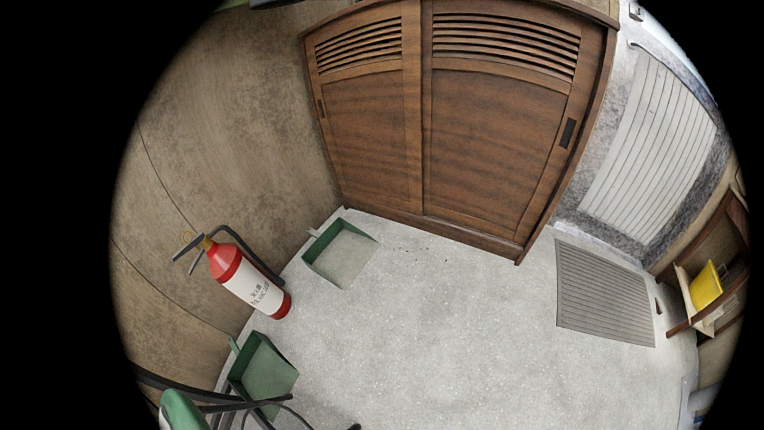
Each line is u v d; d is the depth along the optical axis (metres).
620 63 0.169
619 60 0.163
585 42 0.121
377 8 0.181
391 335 0.533
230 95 0.195
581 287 0.613
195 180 0.213
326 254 0.713
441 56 0.286
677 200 0.336
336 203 0.869
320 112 0.492
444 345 0.517
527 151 0.398
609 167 0.522
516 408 0.384
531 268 0.685
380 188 0.694
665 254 0.495
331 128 0.541
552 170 0.396
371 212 0.852
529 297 0.608
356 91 0.405
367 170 0.646
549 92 0.262
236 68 0.152
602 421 0.276
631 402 0.272
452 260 0.707
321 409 0.367
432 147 0.504
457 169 0.530
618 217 0.639
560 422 0.326
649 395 0.246
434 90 0.367
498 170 0.476
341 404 0.388
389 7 0.179
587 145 0.483
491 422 0.365
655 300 0.522
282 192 0.553
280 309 0.506
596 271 0.659
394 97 0.397
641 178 0.442
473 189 0.561
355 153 0.601
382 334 0.533
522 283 0.644
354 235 0.778
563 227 0.833
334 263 0.687
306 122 0.516
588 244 0.771
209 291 0.324
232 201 0.365
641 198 0.494
